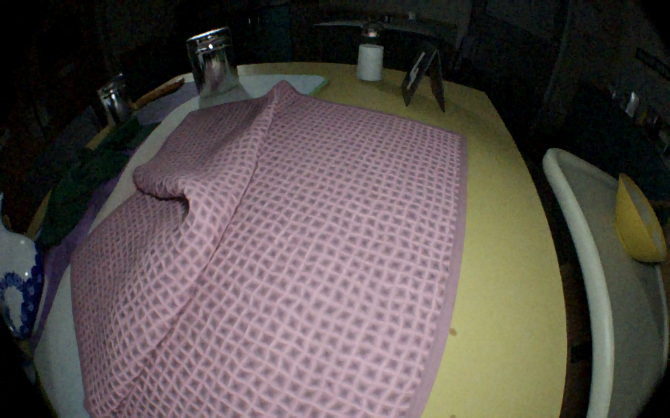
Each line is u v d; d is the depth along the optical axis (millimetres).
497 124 228
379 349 83
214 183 118
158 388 57
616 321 61
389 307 95
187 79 383
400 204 136
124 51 1041
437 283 103
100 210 125
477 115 238
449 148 179
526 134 1803
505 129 222
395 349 83
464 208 135
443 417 62
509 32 1180
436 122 214
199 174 125
